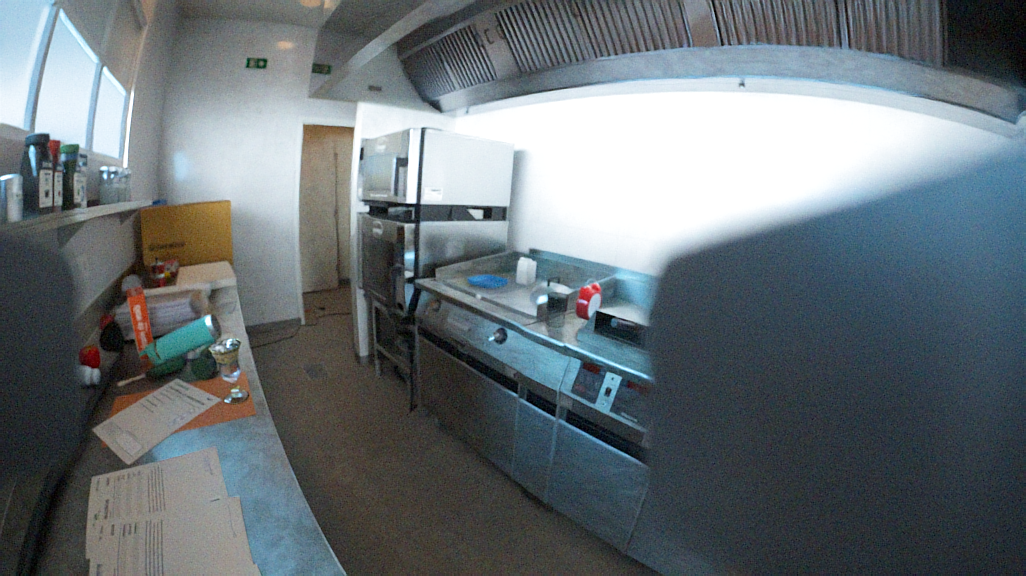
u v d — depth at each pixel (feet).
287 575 1.053
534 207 7.782
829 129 3.798
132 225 4.361
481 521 4.776
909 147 3.018
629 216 6.289
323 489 4.770
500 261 7.358
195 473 1.377
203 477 1.378
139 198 4.780
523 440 4.813
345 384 7.971
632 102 5.867
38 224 0.808
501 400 5.031
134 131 3.888
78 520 0.625
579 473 4.199
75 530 0.563
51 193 1.019
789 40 3.102
